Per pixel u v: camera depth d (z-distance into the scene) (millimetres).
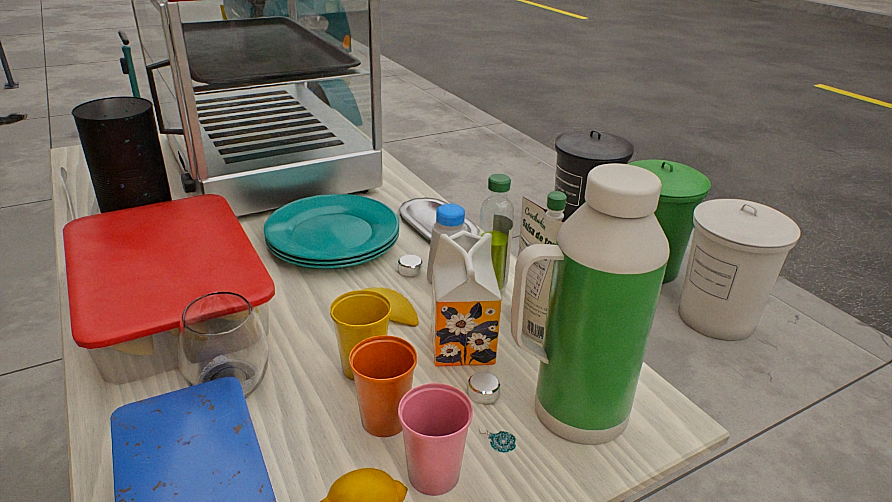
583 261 538
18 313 2075
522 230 771
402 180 1168
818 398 1847
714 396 1840
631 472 607
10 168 3046
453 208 836
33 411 1708
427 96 4240
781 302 2268
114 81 4312
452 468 562
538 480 595
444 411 592
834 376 1932
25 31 5487
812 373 1941
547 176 3163
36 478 1523
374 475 538
